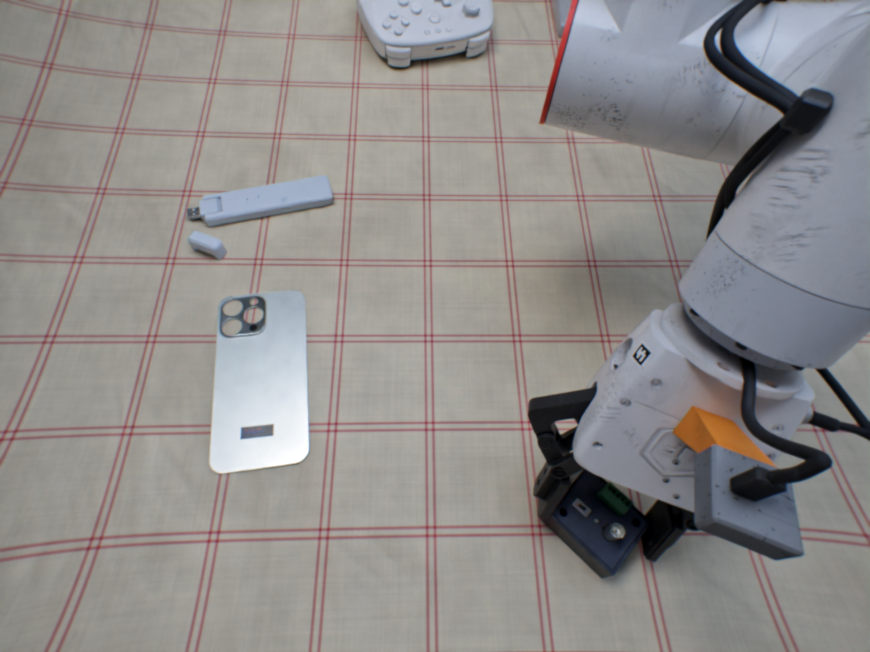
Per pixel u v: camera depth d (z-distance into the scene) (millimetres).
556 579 389
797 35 288
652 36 291
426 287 496
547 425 346
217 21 651
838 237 226
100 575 383
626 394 299
